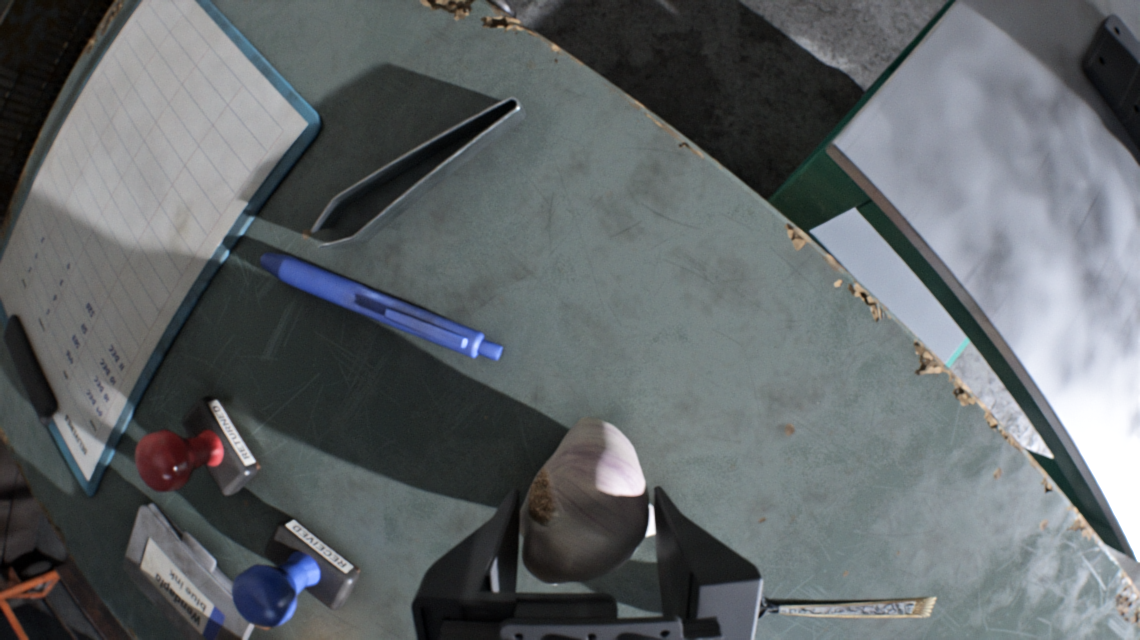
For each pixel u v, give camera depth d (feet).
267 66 0.951
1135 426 0.833
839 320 0.842
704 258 0.868
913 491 0.822
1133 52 0.803
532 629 0.491
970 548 0.804
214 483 0.964
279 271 0.905
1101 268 0.854
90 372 1.000
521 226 0.899
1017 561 0.790
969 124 0.896
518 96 0.903
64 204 1.023
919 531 0.818
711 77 3.391
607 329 0.882
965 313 0.972
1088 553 0.766
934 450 0.819
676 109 3.413
